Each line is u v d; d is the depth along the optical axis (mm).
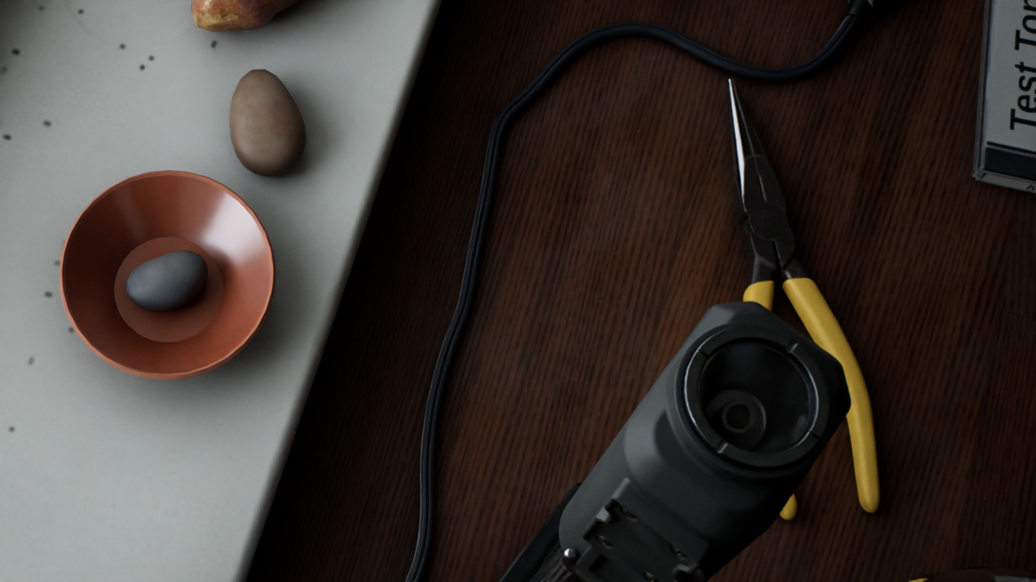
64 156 719
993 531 711
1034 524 712
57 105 729
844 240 763
